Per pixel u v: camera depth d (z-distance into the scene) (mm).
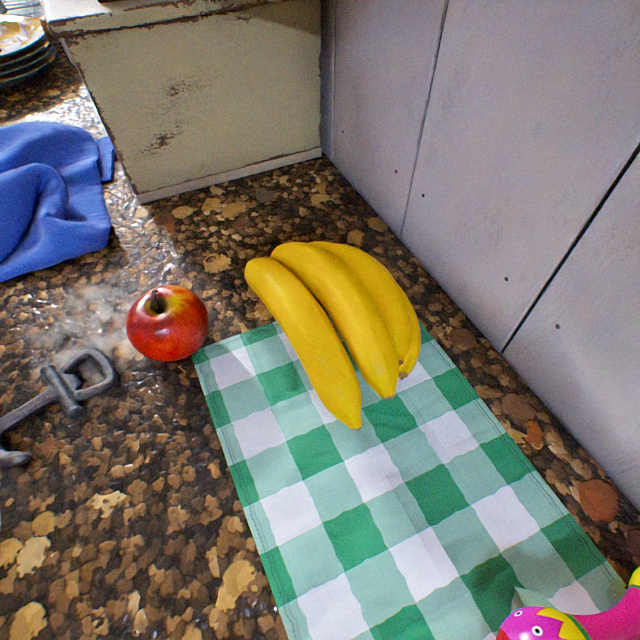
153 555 285
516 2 248
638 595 245
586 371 302
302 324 297
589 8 213
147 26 385
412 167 408
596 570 277
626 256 243
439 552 284
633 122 214
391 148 429
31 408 340
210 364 375
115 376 360
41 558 285
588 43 220
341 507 301
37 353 385
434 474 315
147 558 284
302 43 454
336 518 297
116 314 412
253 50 439
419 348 354
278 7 418
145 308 342
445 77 323
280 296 307
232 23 412
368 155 479
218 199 521
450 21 298
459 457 322
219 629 260
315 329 298
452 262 404
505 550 284
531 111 265
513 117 279
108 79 404
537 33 243
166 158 487
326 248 372
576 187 256
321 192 528
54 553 286
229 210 508
